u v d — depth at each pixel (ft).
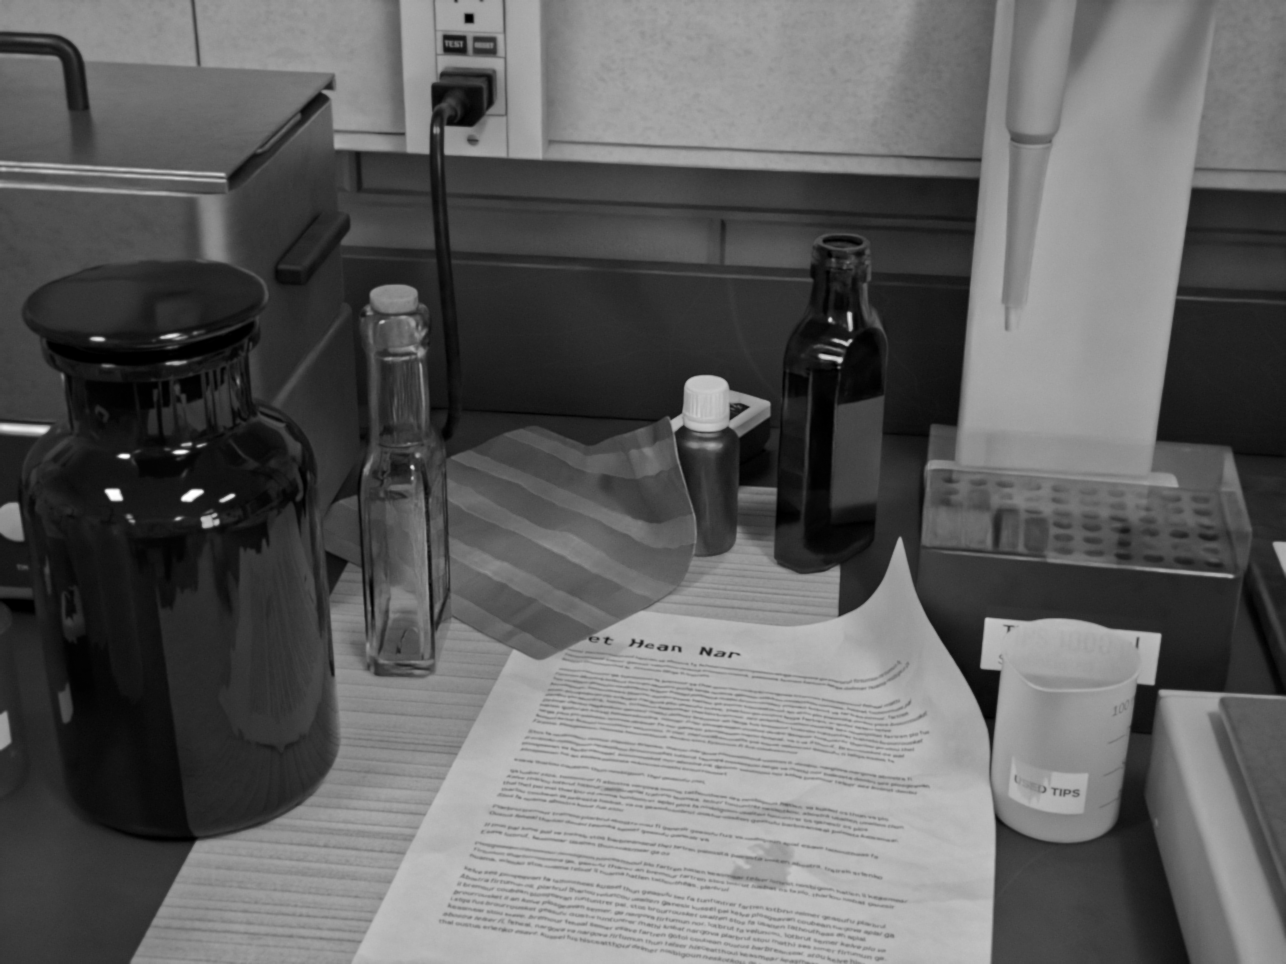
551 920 2.253
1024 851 2.399
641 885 2.311
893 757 2.576
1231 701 2.304
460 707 2.667
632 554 3.076
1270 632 2.838
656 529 3.117
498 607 2.912
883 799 2.489
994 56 2.996
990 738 2.627
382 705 2.669
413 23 3.139
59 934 2.224
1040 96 2.801
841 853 2.381
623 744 2.587
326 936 2.223
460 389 3.222
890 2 3.116
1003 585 2.577
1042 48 2.770
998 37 2.980
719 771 2.535
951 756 2.546
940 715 2.596
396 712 2.653
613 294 3.469
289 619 2.324
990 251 3.124
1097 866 2.375
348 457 3.229
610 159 3.280
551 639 2.832
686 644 2.830
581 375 3.543
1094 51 2.973
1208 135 3.158
